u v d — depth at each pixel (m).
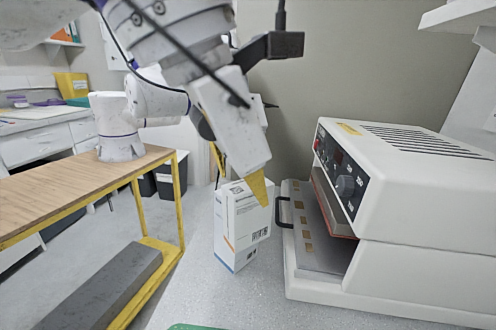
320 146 0.516
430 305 0.314
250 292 0.368
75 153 1.576
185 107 0.486
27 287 1.192
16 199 0.597
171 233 1.678
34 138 1.263
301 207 0.501
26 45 0.194
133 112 0.439
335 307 0.354
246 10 0.522
